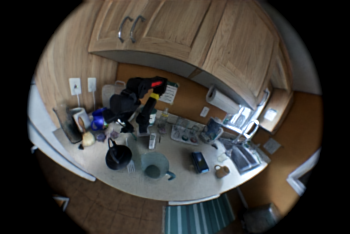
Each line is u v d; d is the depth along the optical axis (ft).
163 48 0.613
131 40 0.501
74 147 0.328
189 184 0.721
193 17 0.351
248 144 2.416
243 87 0.799
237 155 1.963
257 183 1.303
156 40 0.548
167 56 0.687
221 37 0.473
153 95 1.298
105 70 1.055
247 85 0.790
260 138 2.410
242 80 0.765
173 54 0.657
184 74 1.393
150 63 1.184
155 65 1.282
